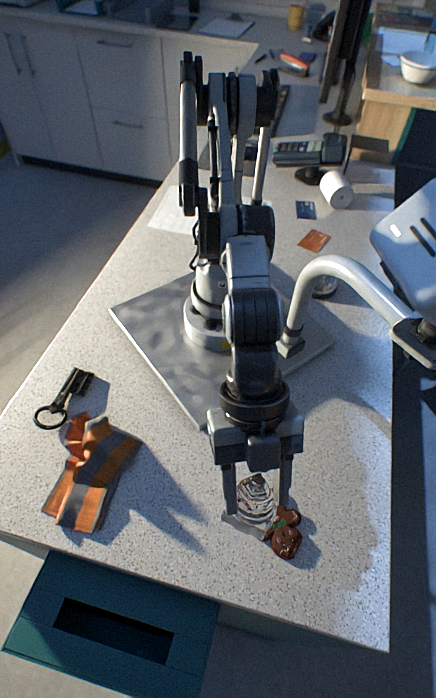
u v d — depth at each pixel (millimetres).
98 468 585
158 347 734
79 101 2354
